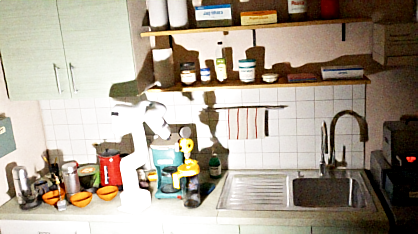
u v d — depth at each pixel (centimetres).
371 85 230.9
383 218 185.9
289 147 247.2
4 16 224.2
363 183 222.1
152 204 217.2
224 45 239.5
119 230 211.0
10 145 229.4
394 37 197.4
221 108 248.4
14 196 243.4
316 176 236.0
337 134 240.2
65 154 275.2
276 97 241.0
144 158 215.7
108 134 266.0
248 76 225.0
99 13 214.5
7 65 231.3
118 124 203.2
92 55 221.0
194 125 254.2
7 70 232.1
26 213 218.0
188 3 237.0
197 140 256.3
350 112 235.8
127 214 208.3
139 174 259.9
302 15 213.6
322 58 231.8
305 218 191.1
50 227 219.6
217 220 198.7
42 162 272.2
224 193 223.2
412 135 205.6
